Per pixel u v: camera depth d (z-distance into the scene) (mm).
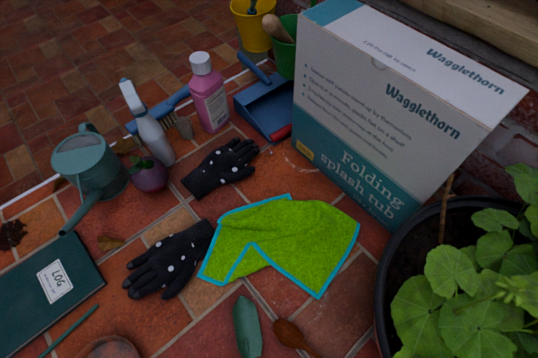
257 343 506
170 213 648
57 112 1669
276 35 557
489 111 344
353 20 448
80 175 571
